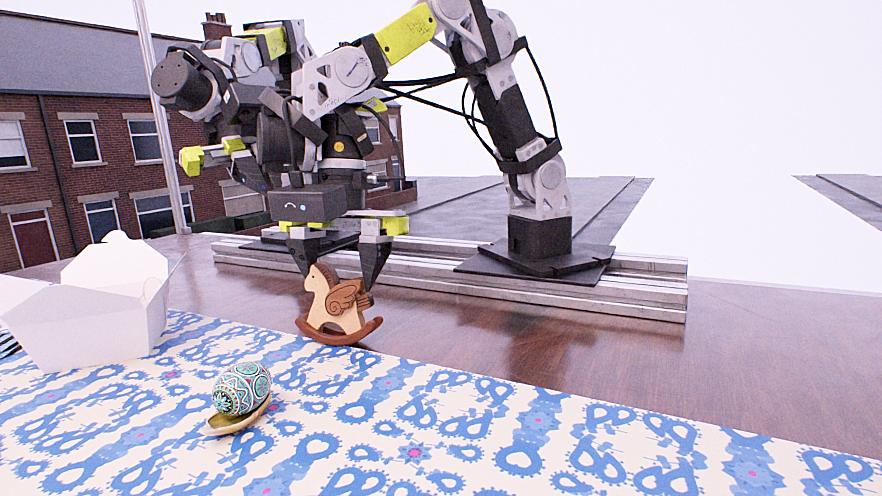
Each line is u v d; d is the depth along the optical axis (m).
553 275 0.630
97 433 0.402
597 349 0.515
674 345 0.516
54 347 0.502
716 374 0.454
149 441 0.388
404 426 0.392
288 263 0.865
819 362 0.467
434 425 0.392
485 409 0.410
